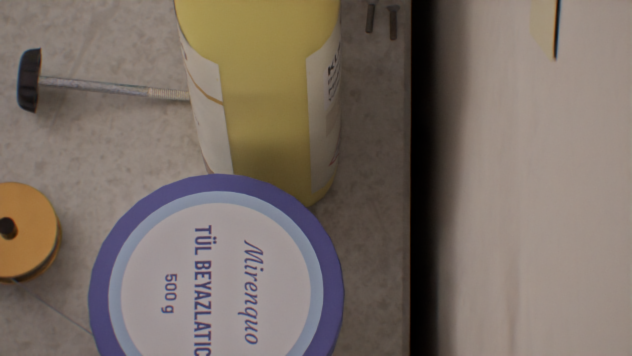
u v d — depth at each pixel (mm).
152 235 607
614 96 272
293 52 552
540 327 361
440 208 713
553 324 340
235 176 617
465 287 568
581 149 307
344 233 718
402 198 724
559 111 339
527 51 399
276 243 605
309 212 611
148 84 748
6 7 765
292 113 595
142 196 725
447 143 679
